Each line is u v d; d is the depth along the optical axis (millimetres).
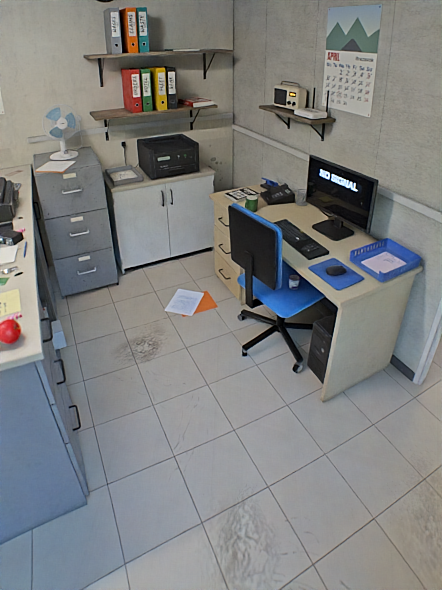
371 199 1954
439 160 1709
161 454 1719
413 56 1718
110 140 3097
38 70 2649
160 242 3181
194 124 3387
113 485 1573
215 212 2837
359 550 1337
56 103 2795
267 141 3038
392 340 2083
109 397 2022
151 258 3198
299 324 2412
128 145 3183
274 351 2354
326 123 2393
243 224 1973
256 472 1637
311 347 2145
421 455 1671
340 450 1722
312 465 1659
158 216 3083
